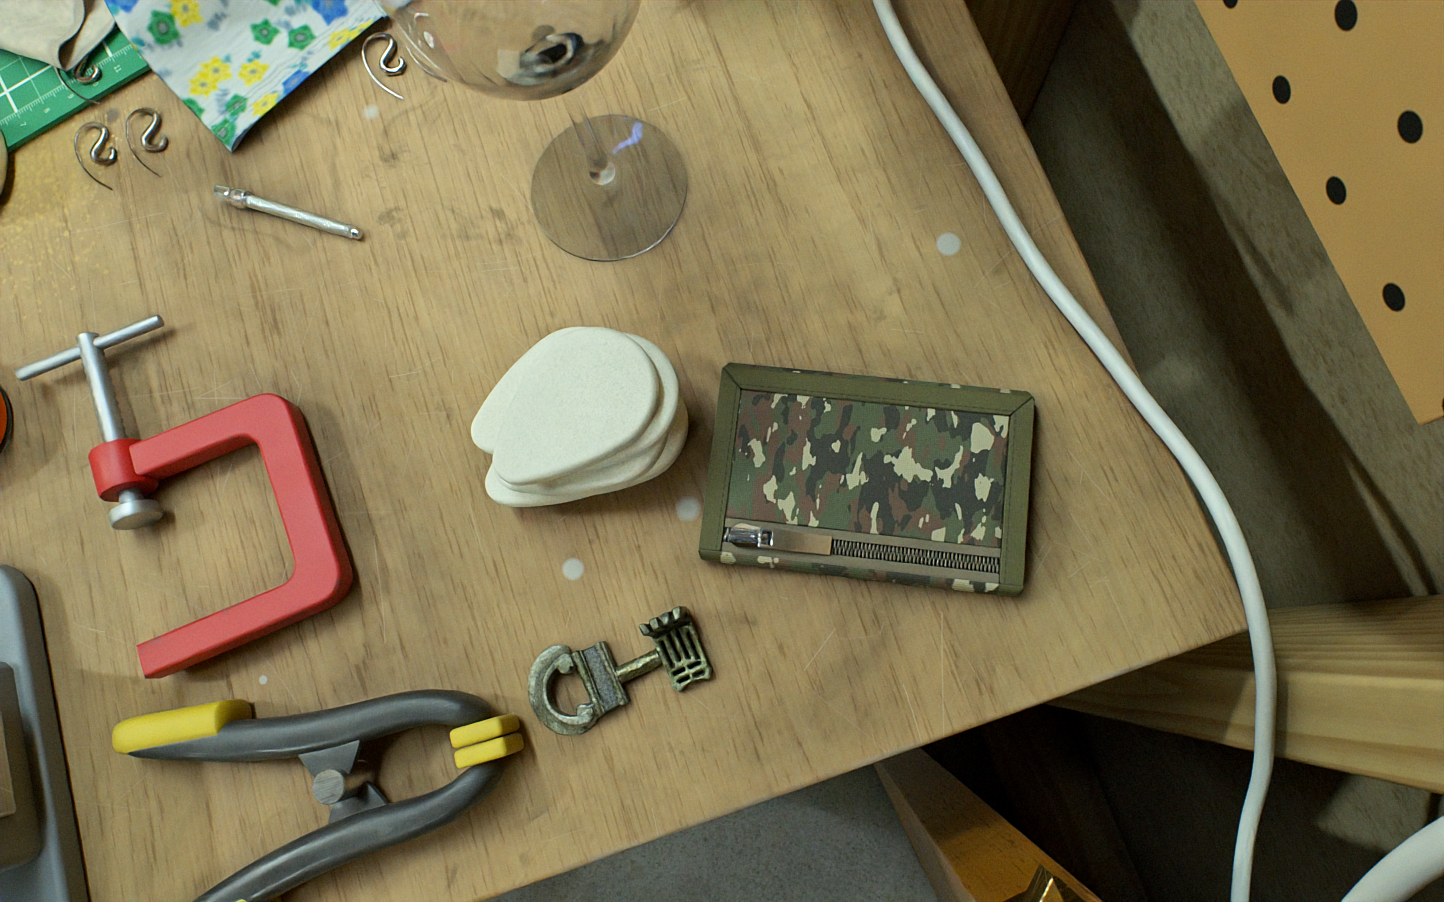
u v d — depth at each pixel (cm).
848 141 42.4
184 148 44.8
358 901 37.2
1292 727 38.4
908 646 37.7
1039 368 39.6
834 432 38.2
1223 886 85.1
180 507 41.1
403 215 43.2
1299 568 54.5
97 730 39.4
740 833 119.6
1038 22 57.3
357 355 42.0
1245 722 42.5
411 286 42.5
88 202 44.6
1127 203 59.3
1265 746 39.0
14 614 39.3
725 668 38.0
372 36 45.0
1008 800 116.7
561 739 37.9
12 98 45.5
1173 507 38.0
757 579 38.7
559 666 37.6
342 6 45.3
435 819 35.3
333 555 38.6
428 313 42.1
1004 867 38.2
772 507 37.8
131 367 42.7
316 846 35.5
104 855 38.3
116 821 38.5
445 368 41.5
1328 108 19.7
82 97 44.9
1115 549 37.9
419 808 35.4
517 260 42.4
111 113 45.5
